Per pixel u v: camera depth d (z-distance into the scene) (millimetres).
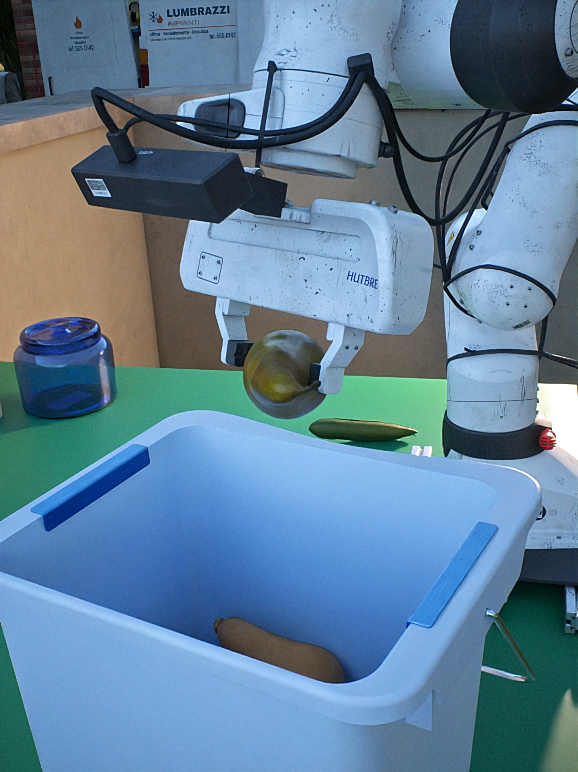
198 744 537
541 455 1117
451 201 2607
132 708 558
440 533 682
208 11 7361
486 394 1080
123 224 2760
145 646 519
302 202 2728
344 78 546
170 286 2955
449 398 1129
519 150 1007
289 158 566
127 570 730
